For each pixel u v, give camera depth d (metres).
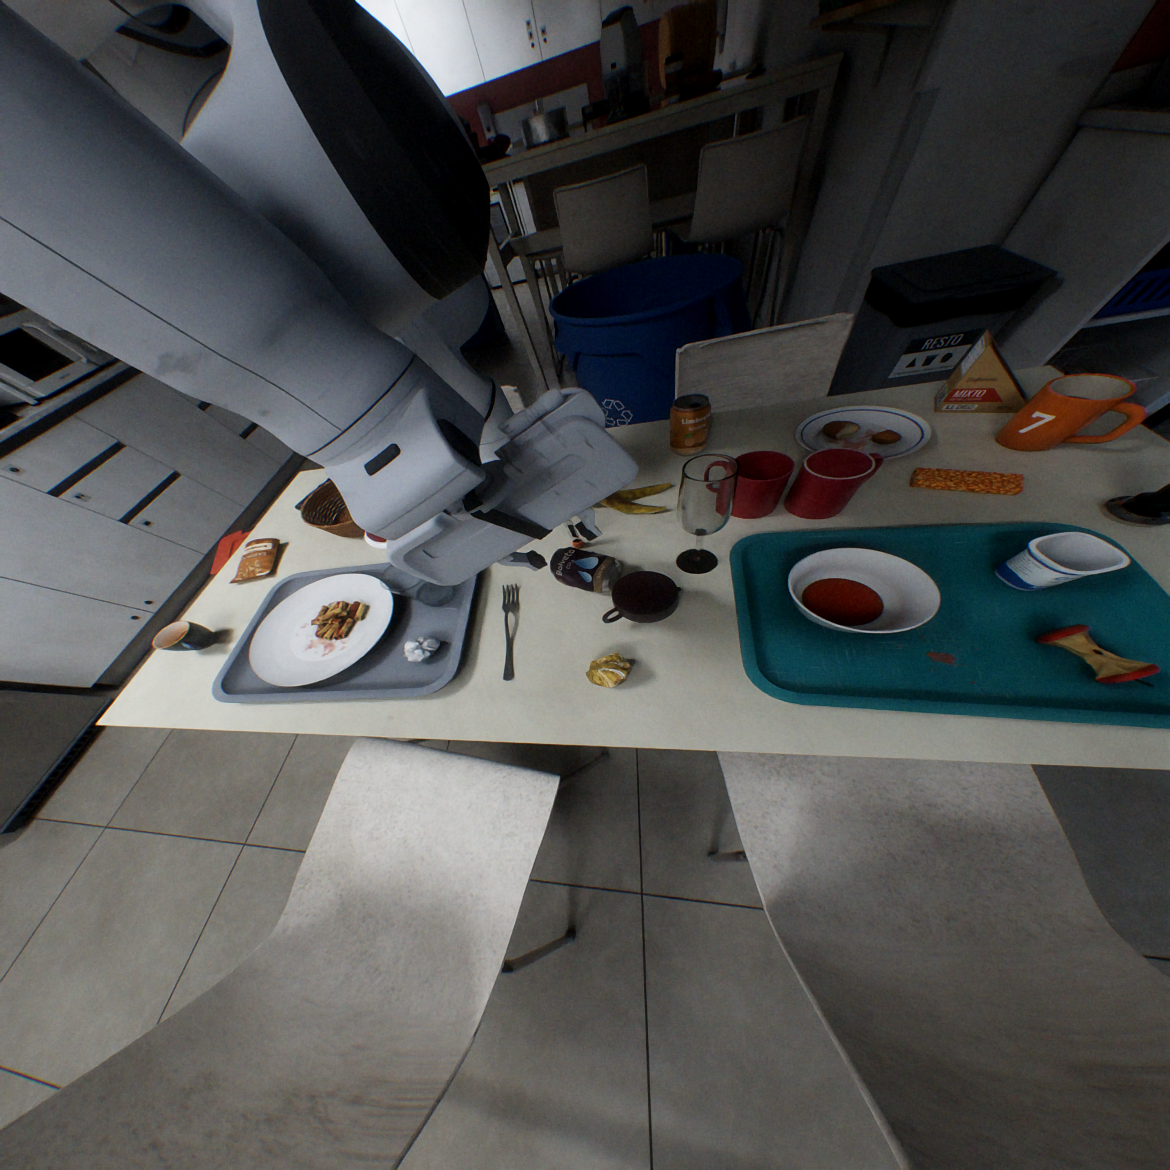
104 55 0.265
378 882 0.628
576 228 1.439
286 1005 0.524
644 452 0.703
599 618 0.503
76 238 0.097
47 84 0.087
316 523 0.718
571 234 1.461
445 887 0.602
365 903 0.619
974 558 0.442
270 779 1.196
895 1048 0.330
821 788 0.577
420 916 0.593
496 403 0.537
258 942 0.938
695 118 1.294
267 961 0.568
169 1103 0.402
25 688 1.683
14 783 1.246
